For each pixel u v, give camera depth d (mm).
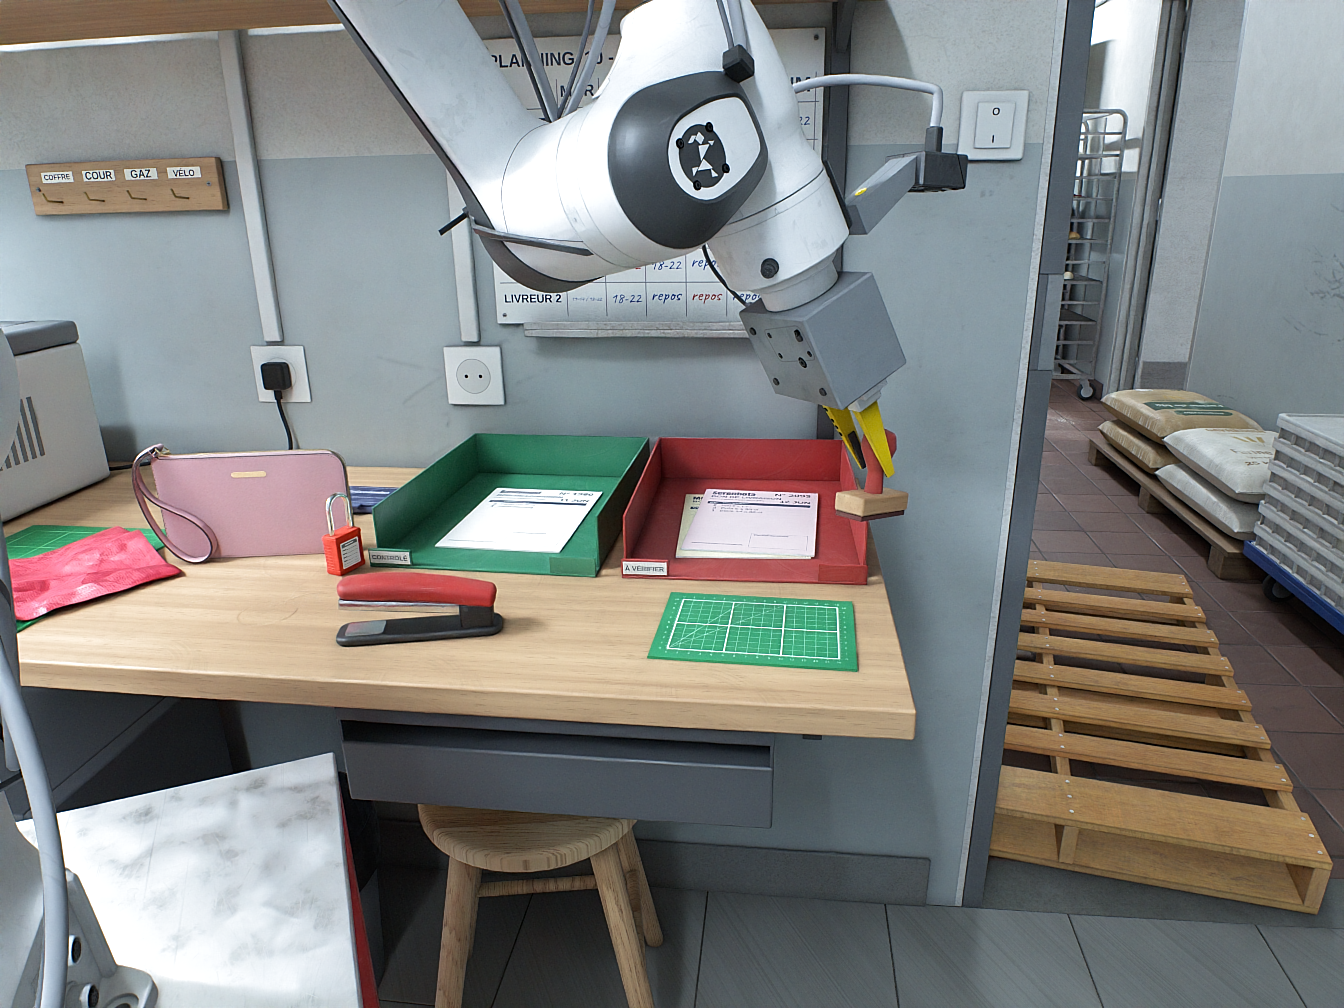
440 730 785
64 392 1191
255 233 1222
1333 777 1776
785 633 803
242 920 497
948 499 1246
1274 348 3212
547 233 513
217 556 995
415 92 494
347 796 1357
